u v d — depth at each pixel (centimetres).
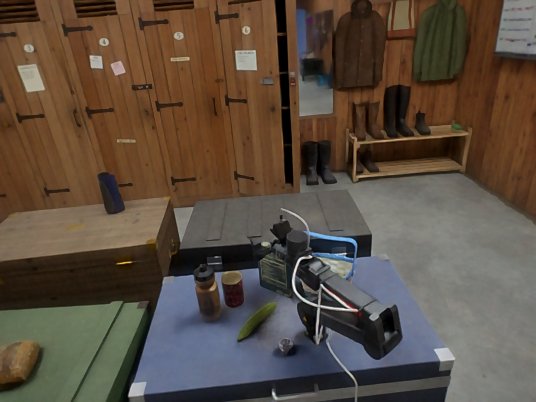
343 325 95.5
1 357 116.9
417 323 115.1
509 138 302.2
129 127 312.3
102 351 127.2
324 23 336.7
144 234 174.9
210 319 121.2
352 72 349.0
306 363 104.6
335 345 109.6
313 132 383.1
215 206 206.3
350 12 335.2
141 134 315.4
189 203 346.6
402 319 117.1
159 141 318.9
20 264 164.7
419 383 105.5
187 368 106.1
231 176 336.5
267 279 133.0
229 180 338.2
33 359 121.3
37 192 334.5
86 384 115.5
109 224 187.2
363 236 169.0
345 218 183.7
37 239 178.5
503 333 185.6
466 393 158.0
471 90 349.2
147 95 301.4
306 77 357.1
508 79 297.6
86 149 319.0
